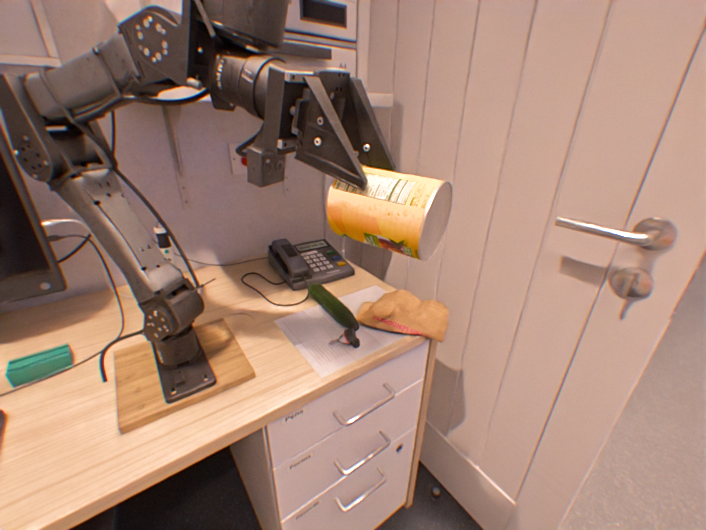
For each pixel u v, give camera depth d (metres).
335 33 0.606
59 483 0.401
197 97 0.380
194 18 0.303
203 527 0.994
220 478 1.128
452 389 0.966
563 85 0.558
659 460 1.213
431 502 1.069
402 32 0.803
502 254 0.728
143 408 0.484
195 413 0.497
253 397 0.526
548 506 0.782
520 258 0.696
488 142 0.691
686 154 0.454
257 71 0.304
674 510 1.059
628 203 0.525
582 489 1.114
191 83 0.323
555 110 0.577
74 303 0.771
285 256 0.856
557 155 0.591
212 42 0.341
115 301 0.782
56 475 0.409
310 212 1.126
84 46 0.667
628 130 0.503
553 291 0.656
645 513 1.049
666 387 1.543
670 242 0.484
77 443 0.449
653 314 0.528
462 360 0.914
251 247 1.043
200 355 0.574
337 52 0.621
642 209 0.507
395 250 0.306
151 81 0.343
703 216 0.455
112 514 0.590
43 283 0.608
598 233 0.506
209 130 0.854
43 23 0.614
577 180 0.575
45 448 0.442
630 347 0.565
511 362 0.777
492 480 0.922
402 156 0.904
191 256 0.943
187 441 0.454
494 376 0.828
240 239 1.012
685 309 2.178
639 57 0.474
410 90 0.826
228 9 0.293
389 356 0.640
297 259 0.854
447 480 1.083
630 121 0.499
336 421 0.644
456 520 1.022
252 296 0.813
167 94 0.473
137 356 0.585
